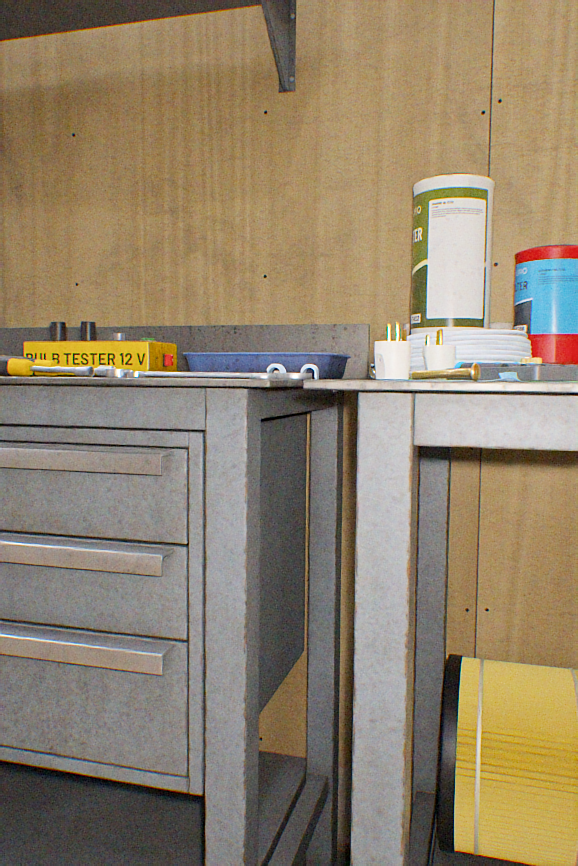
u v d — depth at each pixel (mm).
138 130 1413
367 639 659
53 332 1264
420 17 1254
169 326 1388
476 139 1242
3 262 1516
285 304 1355
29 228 1494
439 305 1050
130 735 853
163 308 1423
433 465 1201
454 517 1296
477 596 1294
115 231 1441
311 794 1230
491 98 1235
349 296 1321
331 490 1252
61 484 856
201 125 1376
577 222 1207
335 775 1308
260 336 1339
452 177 1031
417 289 1079
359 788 670
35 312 1503
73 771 878
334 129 1308
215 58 1360
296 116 1325
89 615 857
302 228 1336
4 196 1505
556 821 952
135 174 1421
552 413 609
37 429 860
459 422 631
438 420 636
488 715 1012
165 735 840
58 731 880
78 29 1406
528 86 1214
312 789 1245
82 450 808
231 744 813
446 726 1005
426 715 1232
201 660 822
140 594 837
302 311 1347
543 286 1024
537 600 1266
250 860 839
